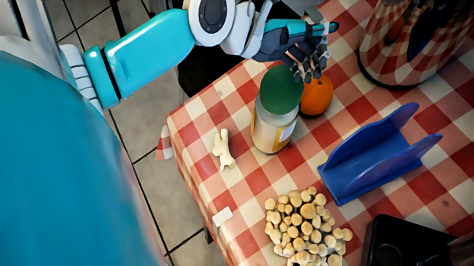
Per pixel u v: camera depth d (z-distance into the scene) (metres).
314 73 0.425
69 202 0.074
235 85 0.650
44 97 0.086
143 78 0.387
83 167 0.085
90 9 1.845
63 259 0.065
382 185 0.542
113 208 0.088
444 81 0.576
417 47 0.508
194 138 0.632
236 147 0.610
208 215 0.632
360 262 0.514
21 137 0.074
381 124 0.494
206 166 0.609
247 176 0.588
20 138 0.074
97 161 0.093
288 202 0.540
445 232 0.507
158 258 0.099
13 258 0.060
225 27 0.379
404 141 0.551
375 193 0.541
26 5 0.140
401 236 0.490
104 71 0.376
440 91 0.572
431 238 0.489
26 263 0.060
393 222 0.497
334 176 0.554
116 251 0.078
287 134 0.543
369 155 0.555
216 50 1.044
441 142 0.547
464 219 0.508
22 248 0.062
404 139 0.552
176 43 0.380
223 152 0.595
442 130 0.552
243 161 0.599
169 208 1.401
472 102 0.558
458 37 0.492
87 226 0.074
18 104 0.079
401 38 0.511
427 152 0.546
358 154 0.558
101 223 0.079
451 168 0.533
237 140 0.614
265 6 0.354
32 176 0.071
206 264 1.300
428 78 0.566
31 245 0.063
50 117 0.084
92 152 0.093
